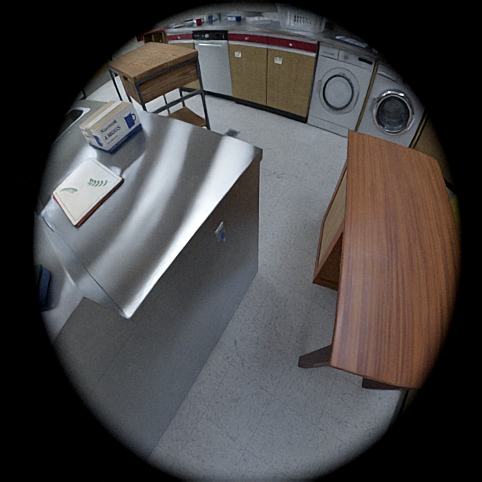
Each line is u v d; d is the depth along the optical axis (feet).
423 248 2.165
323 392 3.498
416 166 2.896
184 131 2.527
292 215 5.558
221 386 3.646
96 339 1.138
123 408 1.707
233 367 3.806
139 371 1.753
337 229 3.399
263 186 6.163
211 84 8.743
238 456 3.053
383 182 2.718
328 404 3.389
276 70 6.768
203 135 2.447
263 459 3.012
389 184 2.696
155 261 1.597
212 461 3.013
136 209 1.890
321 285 4.503
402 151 3.087
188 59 3.861
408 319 1.792
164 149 2.353
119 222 1.823
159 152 2.330
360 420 3.187
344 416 3.259
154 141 2.463
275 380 3.658
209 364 3.848
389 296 1.923
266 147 7.130
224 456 3.057
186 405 3.492
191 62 4.042
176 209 1.859
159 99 9.871
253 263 4.065
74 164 2.406
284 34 5.635
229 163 2.146
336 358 1.688
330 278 4.199
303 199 5.828
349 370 1.630
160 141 2.451
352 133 3.338
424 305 1.840
